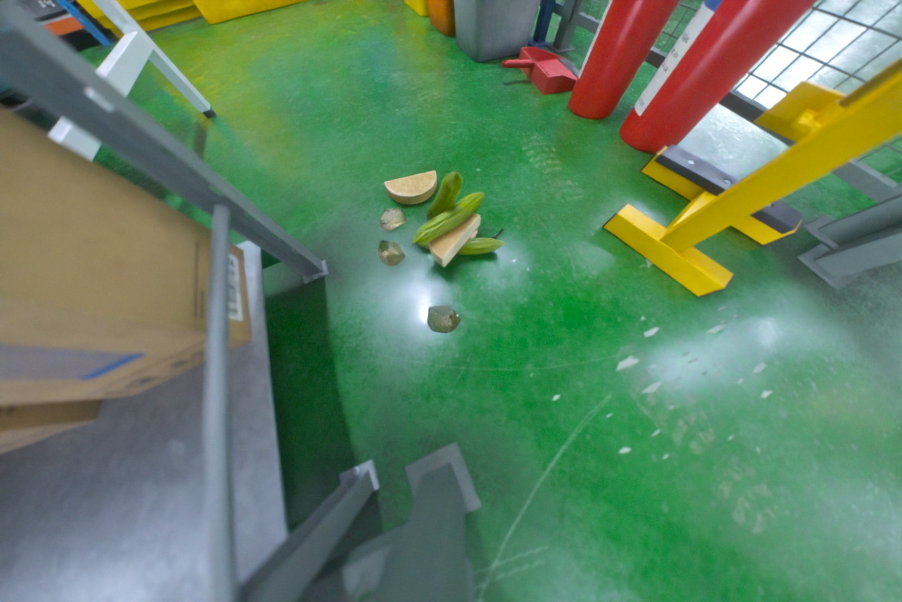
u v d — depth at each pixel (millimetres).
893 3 968
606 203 481
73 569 183
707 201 428
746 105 458
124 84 439
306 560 162
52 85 144
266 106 722
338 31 974
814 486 271
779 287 386
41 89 138
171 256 211
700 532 261
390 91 716
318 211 508
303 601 183
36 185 136
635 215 409
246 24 1105
